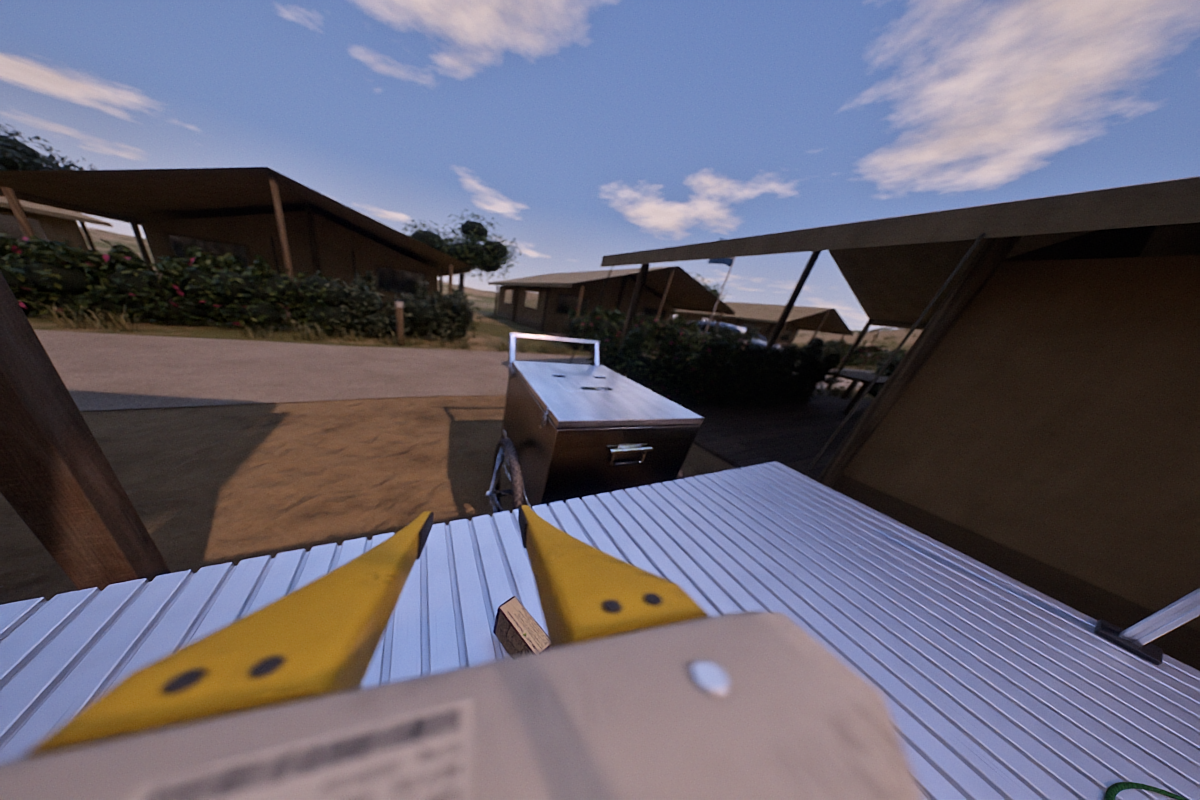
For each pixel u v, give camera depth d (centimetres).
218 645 5.9
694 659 5.4
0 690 31.0
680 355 346.9
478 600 46.7
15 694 30.8
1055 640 53.7
